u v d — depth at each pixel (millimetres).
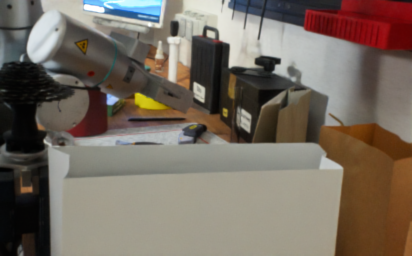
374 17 1119
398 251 577
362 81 1218
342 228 634
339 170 393
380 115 1163
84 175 421
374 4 1119
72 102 955
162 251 375
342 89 1291
